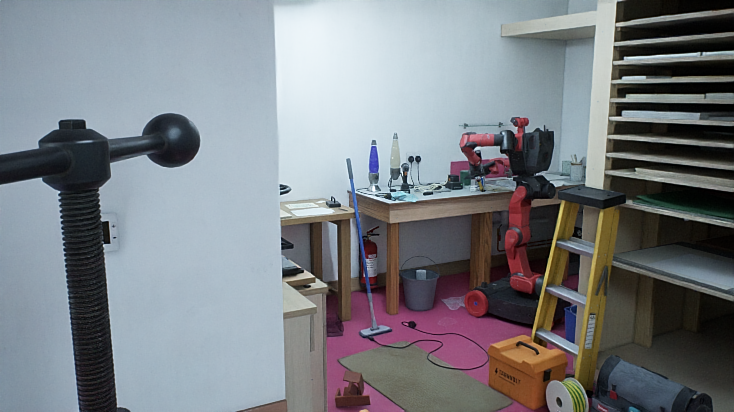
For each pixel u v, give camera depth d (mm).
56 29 1384
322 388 2898
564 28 4860
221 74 1577
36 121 1395
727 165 2788
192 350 1663
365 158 5071
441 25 5212
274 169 1690
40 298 1460
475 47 5419
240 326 1718
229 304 1692
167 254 1587
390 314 4646
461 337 4230
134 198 1525
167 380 1643
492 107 5622
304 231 4914
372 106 5022
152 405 1634
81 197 841
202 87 1560
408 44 5088
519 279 4497
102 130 1464
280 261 1744
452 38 5287
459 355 3940
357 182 5072
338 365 3797
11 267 1420
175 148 1094
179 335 1638
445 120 5394
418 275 4820
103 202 1492
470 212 4823
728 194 3503
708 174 3006
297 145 4762
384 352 3967
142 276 1566
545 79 5874
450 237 5637
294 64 4642
